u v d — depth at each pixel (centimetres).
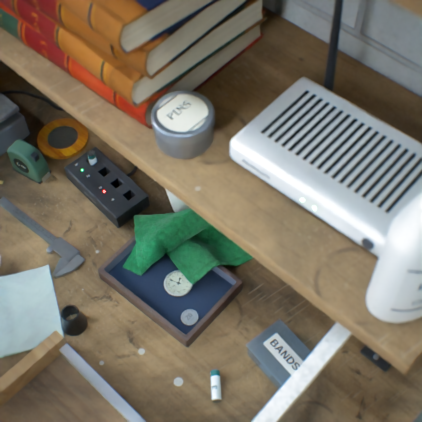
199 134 71.8
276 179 69.8
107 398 101.8
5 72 146.4
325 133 71.6
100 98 80.3
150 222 119.1
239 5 76.4
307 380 69.1
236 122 77.6
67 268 117.5
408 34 74.9
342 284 65.5
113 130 77.4
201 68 79.0
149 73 69.9
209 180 73.0
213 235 120.6
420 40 74.2
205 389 105.3
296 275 66.2
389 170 68.5
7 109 128.0
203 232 120.7
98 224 123.3
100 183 124.1
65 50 77.0
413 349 61.5
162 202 125.7
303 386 68.9
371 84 80.4
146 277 116.2
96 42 71.8
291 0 84.9
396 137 71.0
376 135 71.2
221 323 111.6
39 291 115.5
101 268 114.9
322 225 69.4
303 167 69.1
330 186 67.6
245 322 111.6
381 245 64.4
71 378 105.6
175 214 117.5
